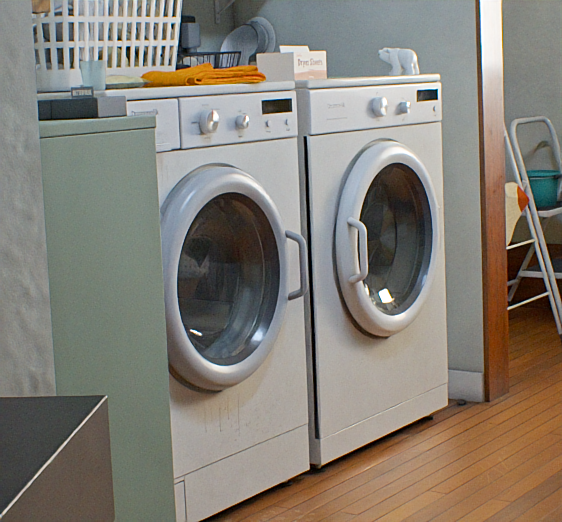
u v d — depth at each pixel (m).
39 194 1.636
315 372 3.323
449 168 4.008
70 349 1.720
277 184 3.152
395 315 3.535
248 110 3.039
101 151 1.751
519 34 5.469
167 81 2.988
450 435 3.688
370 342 3.513
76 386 1.732
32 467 1.063
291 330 3.227
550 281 4.993
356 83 3.398
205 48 4.329
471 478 3.289
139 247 1.822
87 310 1.743
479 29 3.881
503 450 3.516
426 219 3.676
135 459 1.834
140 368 1.834
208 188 2.865
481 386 4.023
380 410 3.571
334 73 4.221
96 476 1.248
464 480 3.276
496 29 3.959
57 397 1.302
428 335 3.771
